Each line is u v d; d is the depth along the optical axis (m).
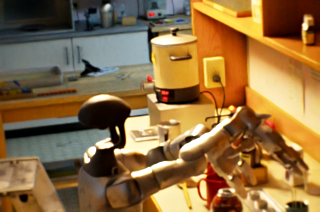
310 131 3.031
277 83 3.379
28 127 6.764
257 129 2.292
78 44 6.697
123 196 2.211
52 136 6.813
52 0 7.011
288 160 2.315
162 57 3.307
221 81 3.690
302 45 2.567
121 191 2.210
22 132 6.844
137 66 5.465
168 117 3.292
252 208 2.560
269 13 2.725
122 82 5.043
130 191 2.205
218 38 3.693
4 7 6.947
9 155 6.392
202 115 3.318
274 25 2.737
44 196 3.719
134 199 2.208
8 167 3.631
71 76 5.165
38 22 7.019
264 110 3.519
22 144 6.650
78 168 5.283
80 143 6.574
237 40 3.712
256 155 2.810
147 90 4.868
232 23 3.078
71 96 4.788
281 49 2.587
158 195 2.763
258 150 2.818
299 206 2.407
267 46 3.452
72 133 6.859
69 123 6.905
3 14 6.948
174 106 3.312
